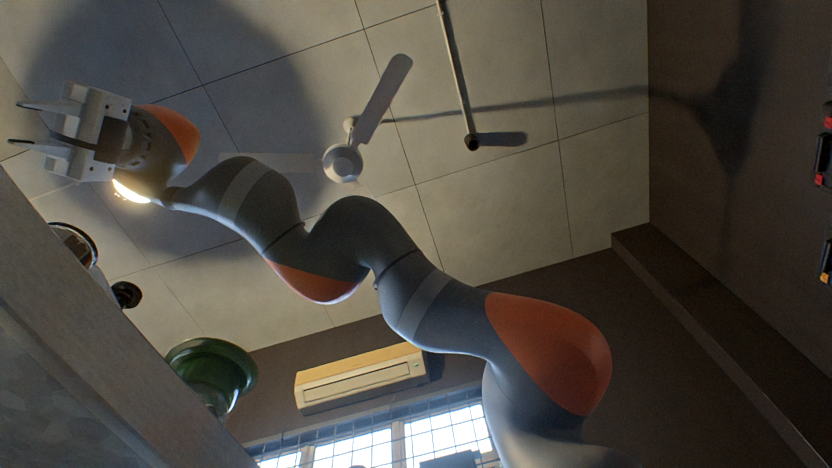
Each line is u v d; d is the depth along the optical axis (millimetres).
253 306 3922
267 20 2751
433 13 2814
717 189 2748
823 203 1977
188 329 3996
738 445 2253
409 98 3082
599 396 589
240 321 4000
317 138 3174
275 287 3834
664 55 2879
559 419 587
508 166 3422
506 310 631
